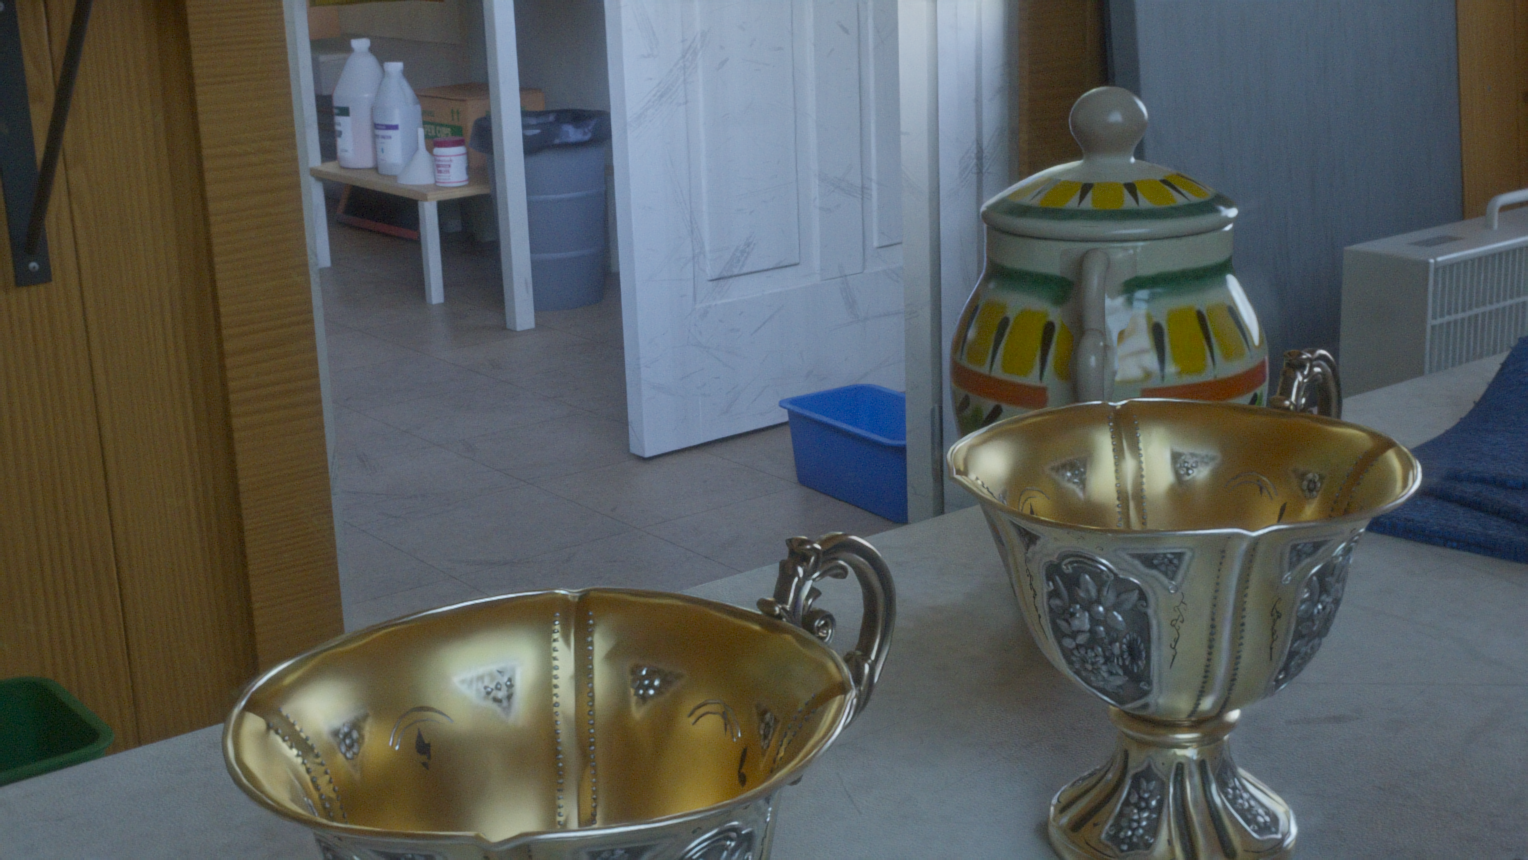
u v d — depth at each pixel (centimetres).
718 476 325.1
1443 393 78.5
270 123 182.2
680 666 34.6
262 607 190.9
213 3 177.0
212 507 187.7
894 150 355.9
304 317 187.8
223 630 190.7
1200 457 45.8
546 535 300.0
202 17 176.7
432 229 455.7
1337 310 257.8
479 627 35.1
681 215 328.5
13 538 177.1
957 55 241.2
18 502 176.8
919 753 49.2
